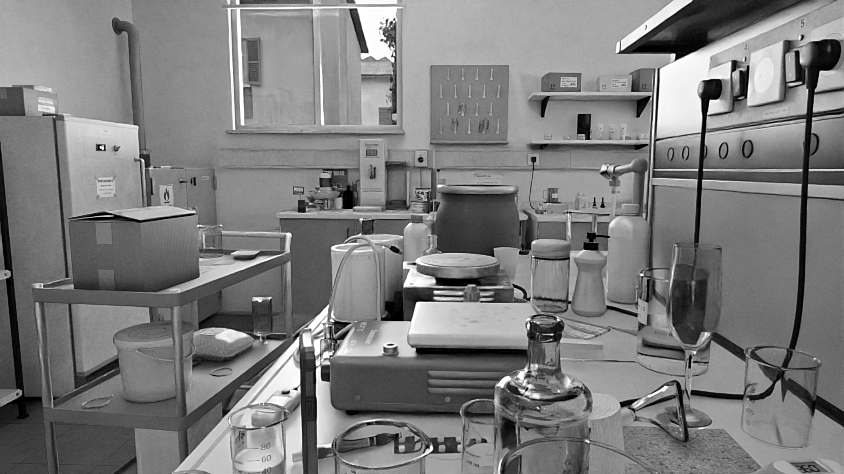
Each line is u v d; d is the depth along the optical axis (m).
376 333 0.734
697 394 0.718
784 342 0.759
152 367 1.582
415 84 4.109
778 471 0.508
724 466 0.541
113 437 2.380
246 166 4.189
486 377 0.630
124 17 4.026
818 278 0.689
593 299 1.095
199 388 1.703
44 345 1.498
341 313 0.923
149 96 4.193
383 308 0.949
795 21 0.727
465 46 4.060
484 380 0.634
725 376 0.789
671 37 1.121
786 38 0.746
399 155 4.136
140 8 4.111
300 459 0.548
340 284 0.917
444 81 4.077
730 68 0.880
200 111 4.193
